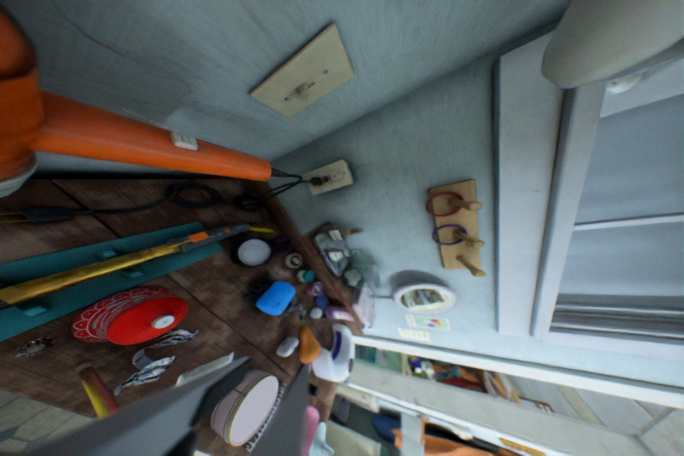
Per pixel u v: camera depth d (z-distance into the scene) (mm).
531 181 256
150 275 243
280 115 220
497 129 239
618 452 728
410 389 1136
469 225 322
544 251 302
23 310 152
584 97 190
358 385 1245
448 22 147
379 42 149
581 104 193
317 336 547
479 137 258
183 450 83
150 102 146
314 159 365
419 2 123
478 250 344
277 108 196
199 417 56
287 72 149
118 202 235
